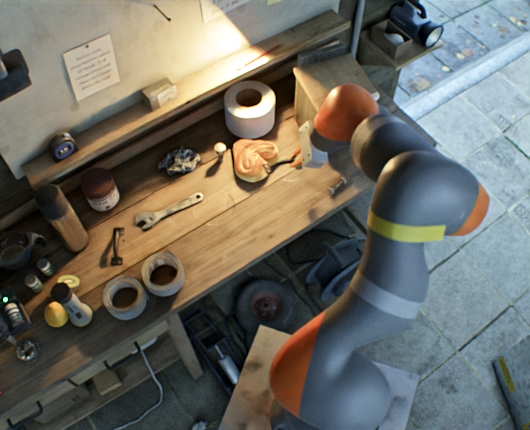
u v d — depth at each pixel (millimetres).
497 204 2618
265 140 1726
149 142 1699
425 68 3076
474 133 2840
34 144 1397
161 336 2153
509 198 2634
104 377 2032
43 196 1324
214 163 1685
